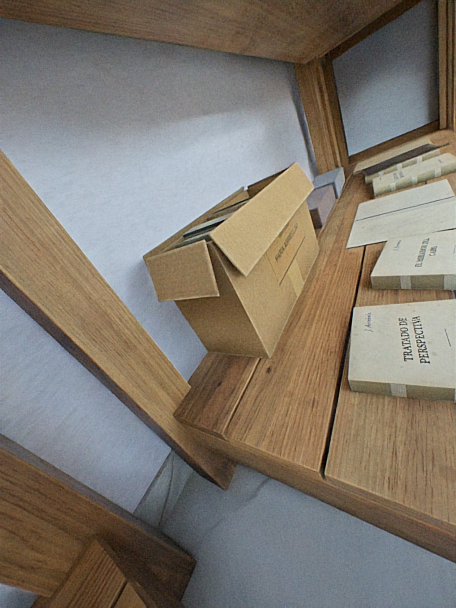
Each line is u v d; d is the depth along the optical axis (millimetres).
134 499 392
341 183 895
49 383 312
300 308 413
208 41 462
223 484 415
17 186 220
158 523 411
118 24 314
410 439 200
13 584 202
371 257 445
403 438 202
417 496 171
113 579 210
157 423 321
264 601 301
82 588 215
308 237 509
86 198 362
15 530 204
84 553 239
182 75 540
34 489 216
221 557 353
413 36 1191
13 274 214
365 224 565
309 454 223
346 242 537
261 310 335
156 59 485
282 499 378
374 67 1314
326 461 214
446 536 169
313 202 697
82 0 259
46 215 236
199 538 384
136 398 298
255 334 326
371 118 1445
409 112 1357
